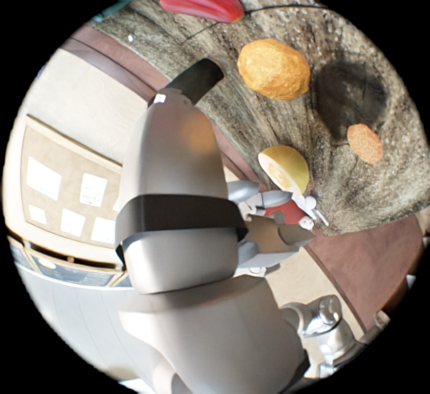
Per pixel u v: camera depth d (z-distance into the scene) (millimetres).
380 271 335
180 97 82
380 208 109
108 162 285
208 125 56
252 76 83
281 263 837
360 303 334
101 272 474
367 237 521
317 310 114
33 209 138
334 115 109
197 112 60
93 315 394
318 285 628
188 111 56
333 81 69
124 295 801
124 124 269
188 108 58
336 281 559
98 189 313
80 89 130
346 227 295
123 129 276
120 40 95
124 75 179
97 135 239
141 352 385
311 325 104
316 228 781
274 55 63
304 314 109
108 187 333
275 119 252
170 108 51
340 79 59
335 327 77
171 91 89
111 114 231
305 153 261
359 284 426
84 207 308
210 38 122
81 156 227
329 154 181
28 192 107
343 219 289
